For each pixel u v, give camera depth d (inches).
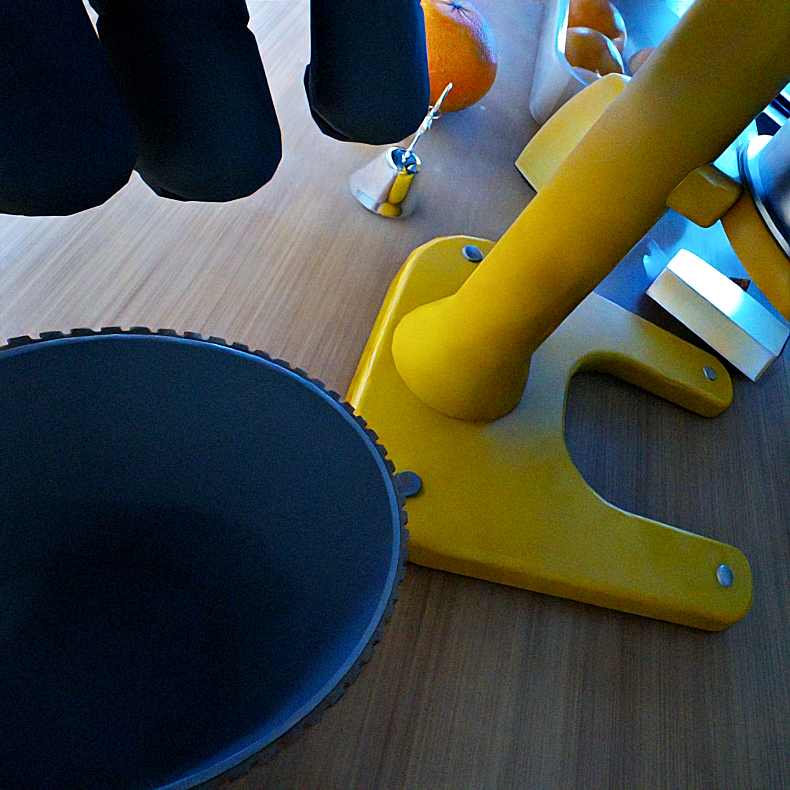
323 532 7.48
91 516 7.60
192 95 2.64
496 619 11.41
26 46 1.98
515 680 11.06
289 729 5.35
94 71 2.15
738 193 9.94
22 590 7.70
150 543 8.23
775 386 22.08
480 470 11.81
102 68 2.19
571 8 25.91
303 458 7.40
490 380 12.01
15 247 9.63
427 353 11.70
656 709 12.53
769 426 20.50
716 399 17.96
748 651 14.88
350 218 14.01
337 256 13.27
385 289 13.62
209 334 10.79
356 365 12.25
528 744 10.64
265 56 14.90
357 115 3.15
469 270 14.33
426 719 9.87
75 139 2.09
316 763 8.73
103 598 8.12
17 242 9.69
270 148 2.91
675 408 17.87
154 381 6.58
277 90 14.59
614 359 16.20
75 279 9.93
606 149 9.36
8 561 7.38
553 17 26.17
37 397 5.96
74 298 9.78
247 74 2.80
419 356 11.72
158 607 8.42
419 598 10.74
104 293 10.09
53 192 2.10
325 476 7.38
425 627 10.56
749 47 8.23
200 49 2.64
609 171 9.42
